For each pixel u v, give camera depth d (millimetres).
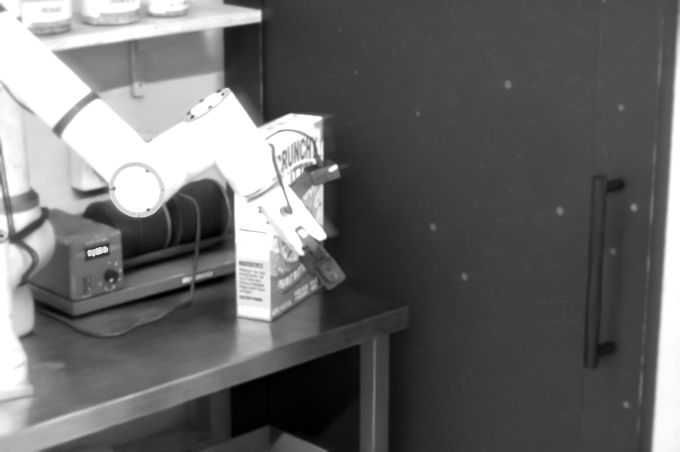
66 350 2475
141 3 2892
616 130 2353
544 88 2450
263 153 2255
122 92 2924
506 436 2657
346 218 2849
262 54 2927
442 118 2624
